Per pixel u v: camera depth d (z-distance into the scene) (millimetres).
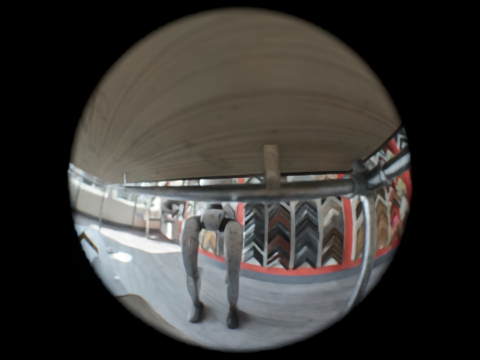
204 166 172
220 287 551
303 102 56
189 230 406
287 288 478
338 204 586
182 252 349
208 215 461
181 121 79
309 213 709
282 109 68
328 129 74
